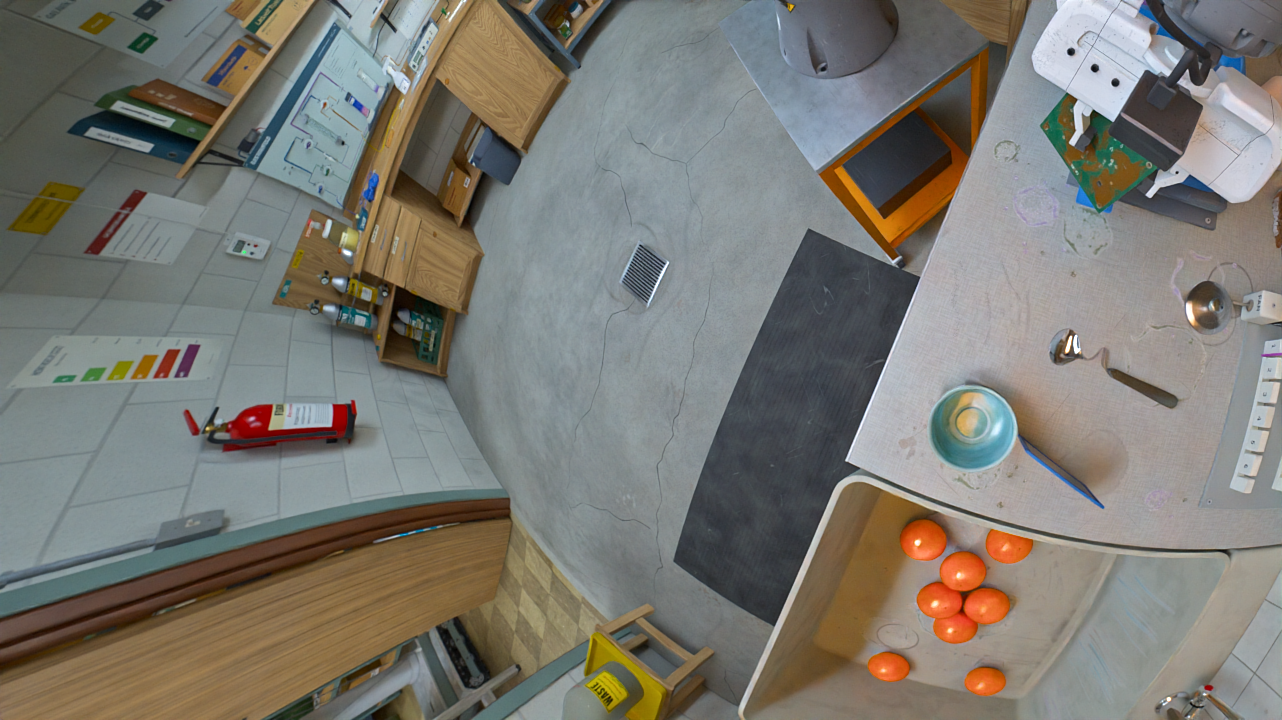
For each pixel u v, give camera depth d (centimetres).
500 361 97.2
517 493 60.7
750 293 128.8
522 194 142.4
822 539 32.5
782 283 131.0
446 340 86.2
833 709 17.8
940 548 47.5
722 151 155.7
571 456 85.5
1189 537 30.4
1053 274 47.7
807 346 120.6
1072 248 49.2
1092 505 34.2
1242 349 41.4
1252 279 46.0
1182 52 27.5
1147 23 27.6
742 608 66.9
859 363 118.7
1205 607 23.5
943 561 47.6
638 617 42.8
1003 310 45.8
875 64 74.3
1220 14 20.3
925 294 46.7
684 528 82.3
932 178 125.3
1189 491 33.7
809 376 115.8
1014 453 37.8
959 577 43.6
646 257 132.7
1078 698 21.0
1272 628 15.4
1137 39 26.7
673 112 165.2
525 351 104.2
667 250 134.8
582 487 79.0
